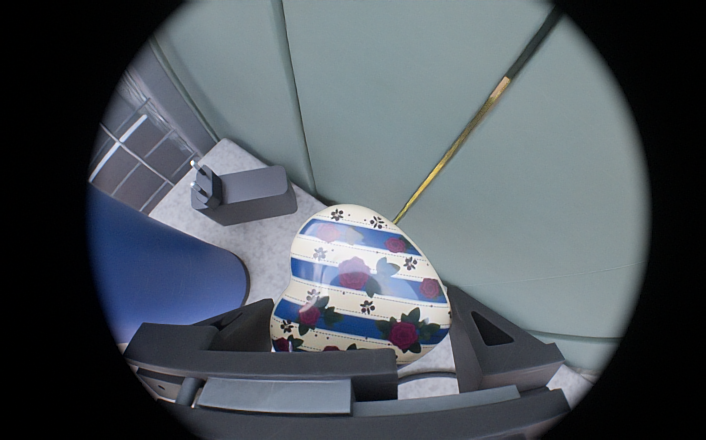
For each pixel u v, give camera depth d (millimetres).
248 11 103
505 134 85
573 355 228
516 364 78
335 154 186
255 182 213
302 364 61
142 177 428
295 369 60
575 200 88
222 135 341
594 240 97
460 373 101
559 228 105
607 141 63
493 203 120
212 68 174
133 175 407
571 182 83
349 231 104
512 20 58
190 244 147
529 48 73
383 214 229
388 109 115
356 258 102
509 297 215
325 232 104
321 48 106
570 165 78
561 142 74
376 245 103
